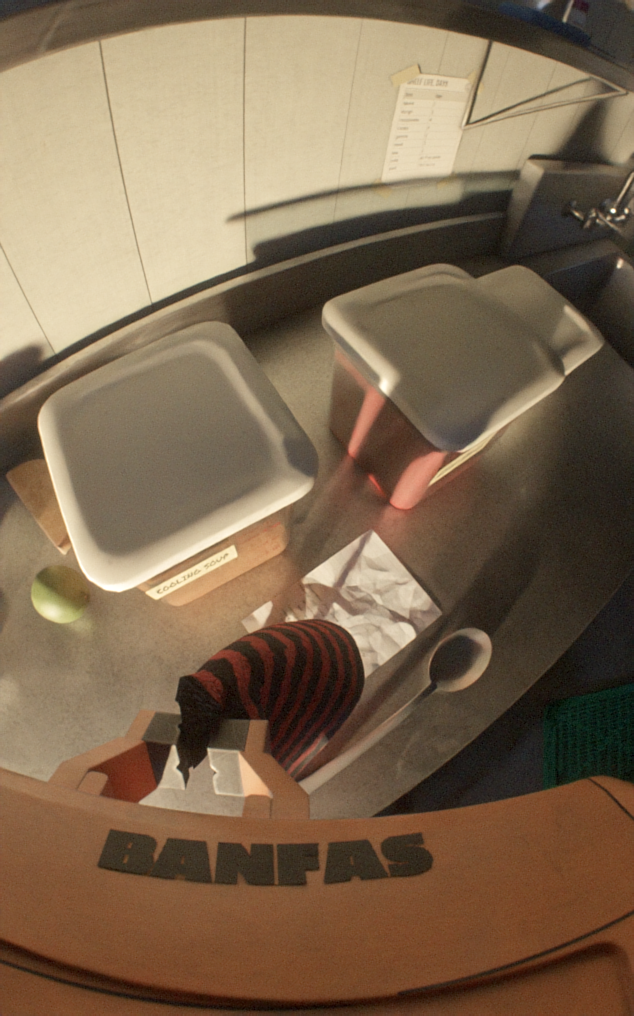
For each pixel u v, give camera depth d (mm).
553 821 57
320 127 394
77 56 183
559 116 532
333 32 276
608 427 619
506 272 590
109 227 363
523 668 454
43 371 456
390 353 370
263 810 72
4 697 366
